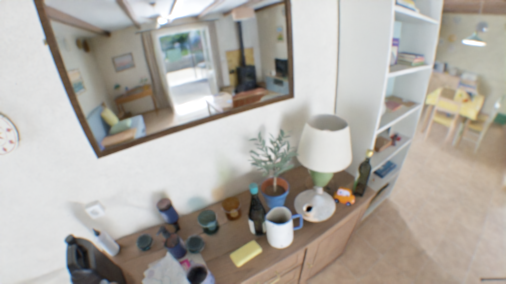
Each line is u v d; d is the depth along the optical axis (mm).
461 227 1285
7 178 450
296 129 1086
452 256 1099
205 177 922
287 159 818
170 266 678
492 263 924
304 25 829
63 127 521
